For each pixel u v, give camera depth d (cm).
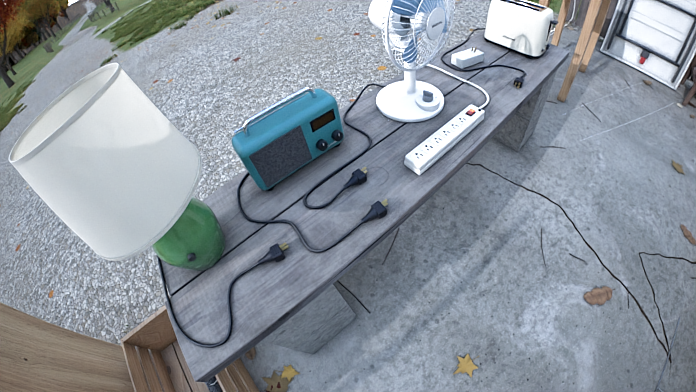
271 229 58.1
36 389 27.4
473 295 82.6
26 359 29.6
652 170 101.5
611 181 101.9
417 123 75.1
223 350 41.7
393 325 79.9
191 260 44.6
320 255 53.1
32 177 19.4
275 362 74.7
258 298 48.2
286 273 51.2
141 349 66.8
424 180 62.2
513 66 91.5
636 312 65.8
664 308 63.0
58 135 19.6
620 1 147.9
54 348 39.6
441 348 73.4
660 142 112.2
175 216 34.6
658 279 70.2
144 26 491.7
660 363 52.3
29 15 2907.7
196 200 49.6
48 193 21.3
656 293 67.3
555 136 123.6
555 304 75.3
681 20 116.6
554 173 109.3
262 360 75.2
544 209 98.8
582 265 81.6
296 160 63.4
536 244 90.2
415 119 74.4
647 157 107.1
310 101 60.6
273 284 49.9
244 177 68.3
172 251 42.9
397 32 62.8
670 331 57.3
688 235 76.5
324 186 64.3
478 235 96.2
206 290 49.7
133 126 28.2
